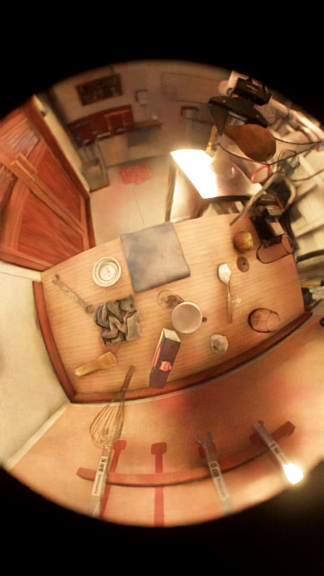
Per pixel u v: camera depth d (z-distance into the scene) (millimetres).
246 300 422
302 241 876
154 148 1316
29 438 118
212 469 70
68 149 739
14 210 346
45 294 424
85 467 90
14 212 348
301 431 56
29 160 339
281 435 71
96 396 374
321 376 117
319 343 202
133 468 103
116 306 386
